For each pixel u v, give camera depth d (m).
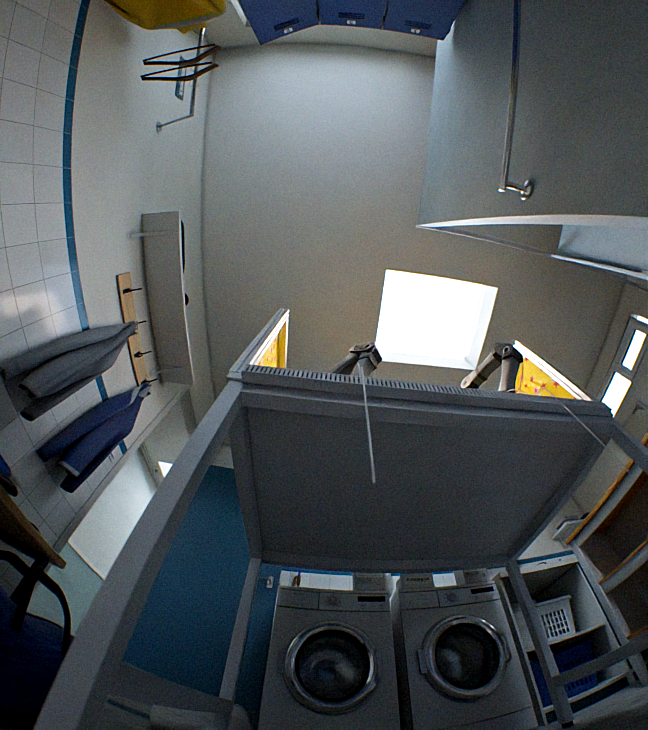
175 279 1.472
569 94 0.328
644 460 0.615
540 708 0.669
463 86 0.793
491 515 1.040
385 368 2.602
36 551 0.525
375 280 2.247
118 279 1.213
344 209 1.998
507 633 1.038
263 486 0.947
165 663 1.029
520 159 0.534
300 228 2.064
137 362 1.466
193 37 1.090
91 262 1.014
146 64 0.808
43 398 0.773
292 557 1.150
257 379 0.738
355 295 2.305
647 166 0.224
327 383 0.741
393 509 0.998
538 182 0.482
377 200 1.963
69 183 0.763
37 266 0.724
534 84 0.416
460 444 0.853
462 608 1.195
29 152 0.533
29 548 0.522
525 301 2.283
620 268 1.062
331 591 1.295
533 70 0.404
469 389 0.789
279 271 2.216
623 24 0.154
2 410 0.629
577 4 0.208
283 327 1.431
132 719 0.598
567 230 1.440
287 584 1.777
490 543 1.151
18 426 0.698
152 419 1.680
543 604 1.243
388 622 1.154
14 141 0.458
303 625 1.114
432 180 1.250
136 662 0.974
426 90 1.548
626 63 0.187
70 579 1.698
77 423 0.977
